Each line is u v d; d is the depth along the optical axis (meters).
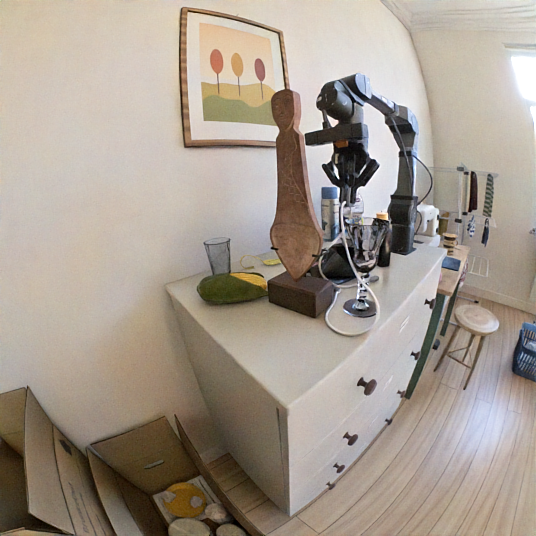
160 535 0.358
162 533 0.385
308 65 0.724
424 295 0.570
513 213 1.384
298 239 0.409
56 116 0.324
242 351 0.323
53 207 0.386
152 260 0.571
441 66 1.386
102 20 0.265
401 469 0.676
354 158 0.412
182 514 0.542
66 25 0.196
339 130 0.364
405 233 0.632
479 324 0.906
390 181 1.312
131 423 0.601
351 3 0.781
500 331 1.307
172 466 0.690
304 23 0.651
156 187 0.535
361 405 0.447
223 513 0.503
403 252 0.651
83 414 0.489
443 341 1.440
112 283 0.515
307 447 0.328
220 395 0.499
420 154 1.651
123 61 0.374
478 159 1.549
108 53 0.337
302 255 0.414
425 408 0.966
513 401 0.676
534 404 0.521
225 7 0.456
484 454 0.502
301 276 0.405
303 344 0.326
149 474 0.626
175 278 0.622
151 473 0.631
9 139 0.252
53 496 0.140
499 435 0.542
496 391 0.832
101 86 0.368
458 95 1.421
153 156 0.509
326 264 0.506
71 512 0.147
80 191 0.420
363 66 0.942
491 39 0.620
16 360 0.347
